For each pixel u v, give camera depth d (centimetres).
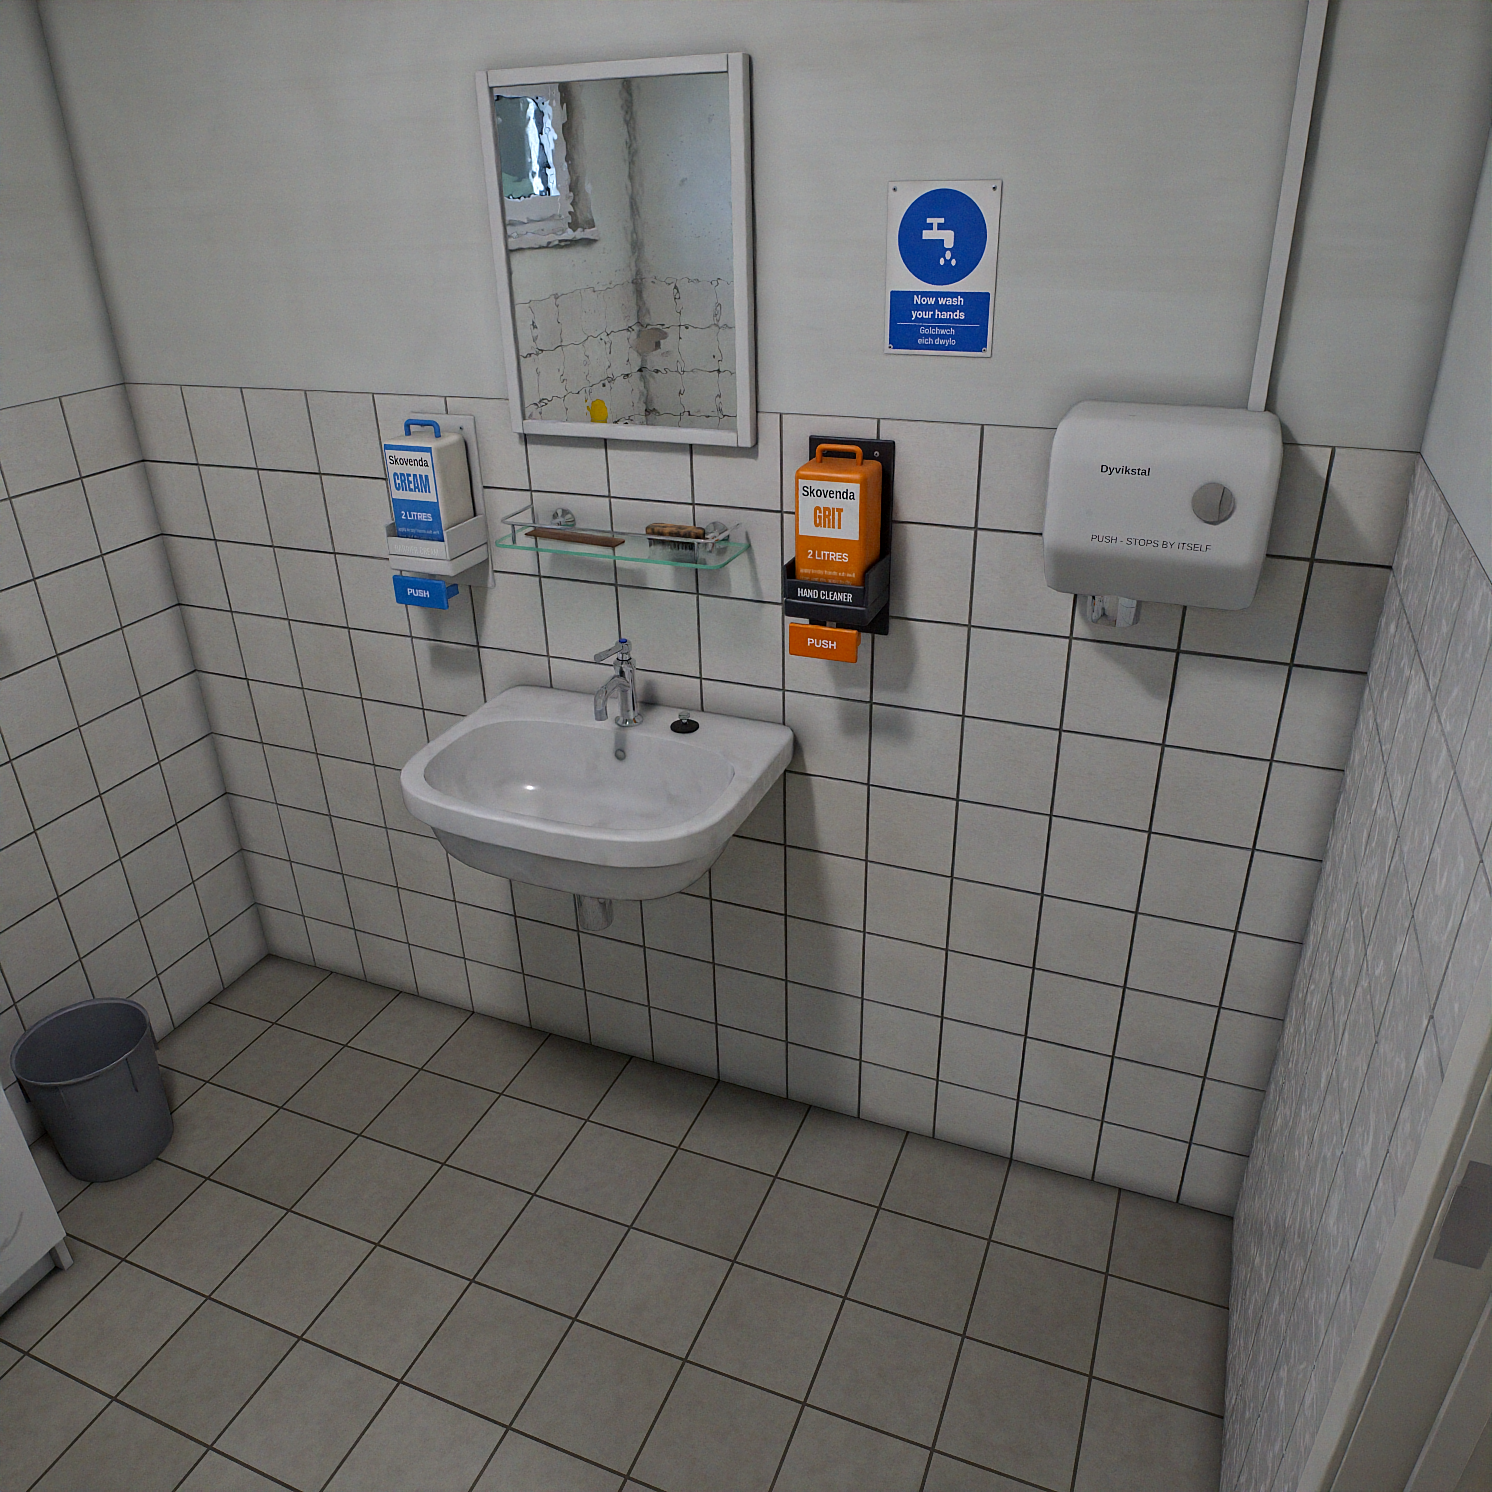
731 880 210.5
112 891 230.8
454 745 189.5
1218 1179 197.5
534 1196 208.5
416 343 187.8
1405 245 131.1
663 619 192.0
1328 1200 119.5
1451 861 93.2
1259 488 132.9
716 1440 166.7
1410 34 122.5
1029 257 147.3
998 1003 199.4
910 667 178.5
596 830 161.7
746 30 148.4
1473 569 101.6
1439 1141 80.2
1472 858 87.1
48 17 187.8
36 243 195.0
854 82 146.2
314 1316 186.5
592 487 186.4
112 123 192.0
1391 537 144.7
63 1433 168.2
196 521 223.7
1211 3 128.3
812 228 156.1
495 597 203.5
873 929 202.9
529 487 191.1
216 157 187.1
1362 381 138.8
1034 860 184.6
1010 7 136.0
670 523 183.8
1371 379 138.3
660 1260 195.5
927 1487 159.7
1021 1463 162.3
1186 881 176.0
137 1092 209.8
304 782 244.2
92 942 228.0
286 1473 162.9
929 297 154.0
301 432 204.3
